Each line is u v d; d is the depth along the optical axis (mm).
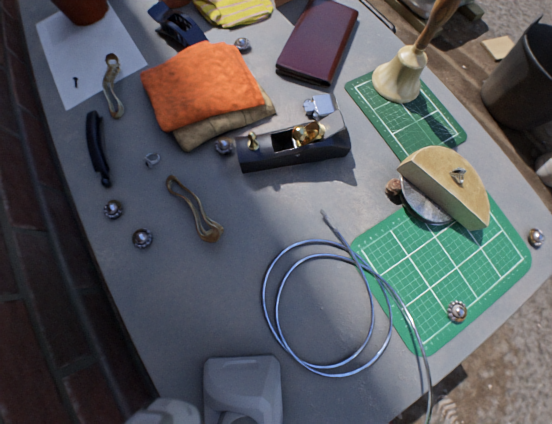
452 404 819
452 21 1283
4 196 300
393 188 295
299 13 392
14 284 255
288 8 395
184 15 339
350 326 275
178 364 263
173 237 297
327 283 287
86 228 298
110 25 385
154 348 266
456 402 821
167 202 308
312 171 321
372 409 254
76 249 392
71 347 283
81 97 347
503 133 1100
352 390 259
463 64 1200
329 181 318
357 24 388
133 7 396
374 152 329
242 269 289
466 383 837
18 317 237
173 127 297
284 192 313
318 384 260
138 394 339
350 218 306
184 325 273
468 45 1238
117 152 325
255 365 243
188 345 268
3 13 501
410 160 266
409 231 301
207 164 321
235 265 290
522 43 857
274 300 281
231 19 376
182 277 286
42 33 384
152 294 281
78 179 314
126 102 345
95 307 363
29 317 251
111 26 384
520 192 319
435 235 300
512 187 320
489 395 825
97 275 414
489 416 806
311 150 288
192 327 273
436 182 267
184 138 308
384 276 287
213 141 330
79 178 315
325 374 253
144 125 335
